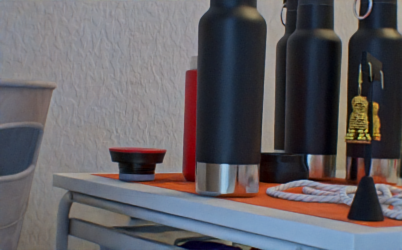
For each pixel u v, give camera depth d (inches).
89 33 56.88
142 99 58.87
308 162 50.63
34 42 55.10
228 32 40.09
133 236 44.85
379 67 35.09
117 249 46.04
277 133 54.84
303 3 51.22
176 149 60.25
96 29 57.11
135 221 58.90
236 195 40.38
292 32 54.57
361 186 33.94
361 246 30.77
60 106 56.07
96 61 57.18
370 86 34.14
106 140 57.69
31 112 29.53
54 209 56.09
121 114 58.16
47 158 55.75
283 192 40.62
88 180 47.16
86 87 56.89
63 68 56.09
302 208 37.22
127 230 51.19
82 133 56.86
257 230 35.03
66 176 49.33
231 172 40.28
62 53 56.02
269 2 63.59
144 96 58.94
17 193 29.97
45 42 55.45
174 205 40.07
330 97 50.73
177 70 60.10
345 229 31.54
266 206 37.51
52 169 55.94
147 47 58.94
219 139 40.29
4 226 29.47
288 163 48.59
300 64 50.70
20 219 30.88
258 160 41.09
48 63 55.59
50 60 55.65
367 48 48.74
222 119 40.23
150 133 59.24
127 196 43.62
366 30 49.16
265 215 34.74
